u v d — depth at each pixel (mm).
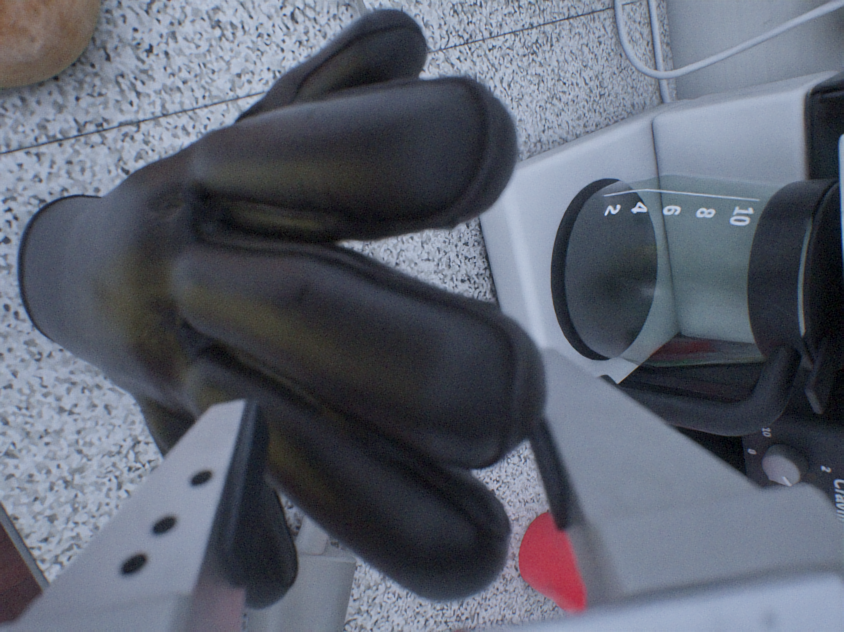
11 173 260
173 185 160
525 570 493
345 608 353
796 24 424
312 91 139
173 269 152
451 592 95
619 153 477
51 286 231
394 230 107
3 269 261
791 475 429
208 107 311
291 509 360
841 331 348
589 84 511
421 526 95
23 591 1081
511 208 406
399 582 99
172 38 297
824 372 328
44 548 279
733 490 78
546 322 436
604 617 53
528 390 84
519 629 54
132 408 298
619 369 502
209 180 143
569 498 87
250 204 136
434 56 402
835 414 419
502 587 490
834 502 431
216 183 140
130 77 286
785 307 336
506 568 492
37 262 244
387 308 94
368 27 120
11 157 260
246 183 129
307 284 111
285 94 148
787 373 340
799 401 442
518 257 418
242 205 140
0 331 262
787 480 432
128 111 287
